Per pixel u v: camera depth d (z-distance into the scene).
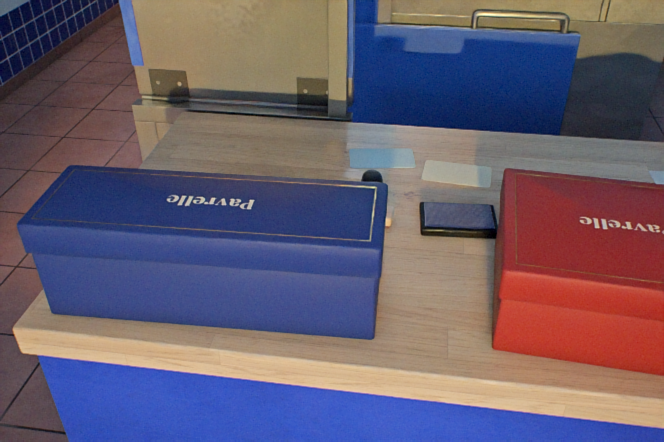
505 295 0.628
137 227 0.645
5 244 2.295
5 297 2.064
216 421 0.760
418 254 0.810
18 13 3.314
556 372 0.651
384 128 1.094
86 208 0.674
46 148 2.876
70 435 0.821
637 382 0.640
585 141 1.054
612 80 2.013
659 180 0.953
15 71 3.329
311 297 0.664
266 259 0.637
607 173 0.971
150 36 1.126
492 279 0.770
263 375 0.687
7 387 1.763
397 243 0.829
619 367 0.652
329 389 0.699
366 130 1.089
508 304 0.638
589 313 0.623
